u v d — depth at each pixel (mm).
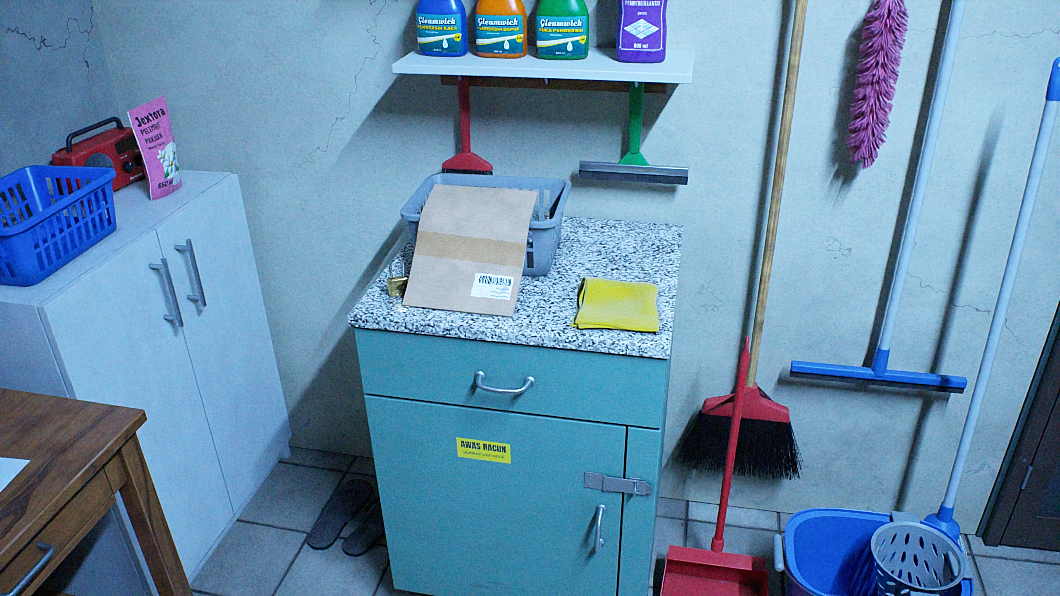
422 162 1883
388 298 1526
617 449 1499
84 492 1279
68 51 1805
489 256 1512
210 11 1809
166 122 1816
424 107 1815
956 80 1544
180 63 1890
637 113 1664
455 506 1666
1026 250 1675
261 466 2199
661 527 2128
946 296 1766
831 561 1864
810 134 1659
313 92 1854
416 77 1783
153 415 1714
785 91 1566
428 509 1688
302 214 2026
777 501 2151
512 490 1608
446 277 1509
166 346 1740
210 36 1839
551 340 1402
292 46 1809
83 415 1360
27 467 1240
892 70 1468
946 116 1581
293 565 2029
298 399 2345
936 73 1546
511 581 1745
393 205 1957
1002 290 1503
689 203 1791
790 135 1669
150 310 1676
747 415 1938
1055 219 1630
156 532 1461
